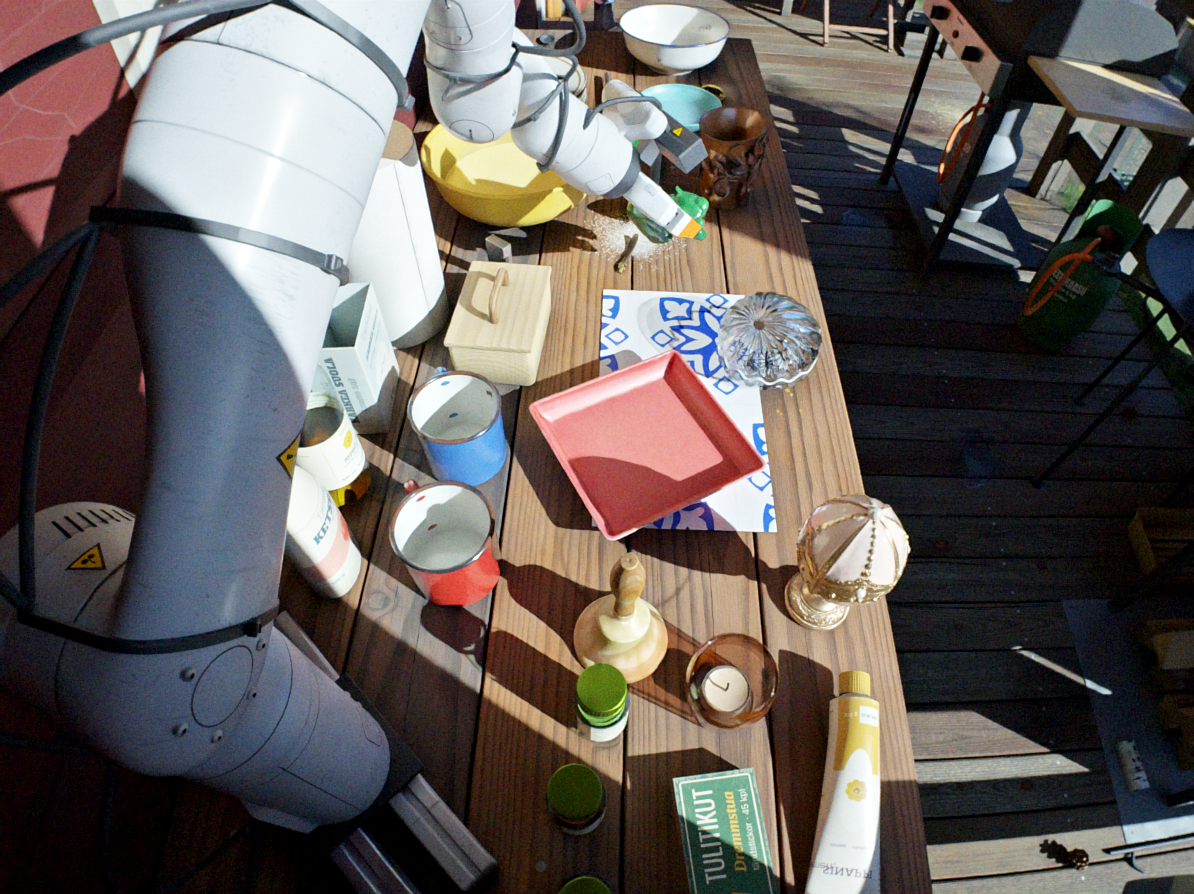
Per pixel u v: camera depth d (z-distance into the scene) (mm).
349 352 615
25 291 365
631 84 1191
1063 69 1558
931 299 2204
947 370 2013
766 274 882
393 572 623
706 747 536
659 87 1140
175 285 208
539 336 759
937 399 1943
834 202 2515
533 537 649
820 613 591
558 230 928
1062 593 1576
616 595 487
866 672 574
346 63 223
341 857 453
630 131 646
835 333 2093
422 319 773
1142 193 1957
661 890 472
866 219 2458
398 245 684
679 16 1253
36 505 367
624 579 467
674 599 614
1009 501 1736
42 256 194
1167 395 1979
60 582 220
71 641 210
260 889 460
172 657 220
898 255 2337
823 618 590
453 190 824
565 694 561
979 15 1783
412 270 717
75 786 402
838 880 467
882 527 483
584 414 725
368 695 555
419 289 742
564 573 627
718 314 832
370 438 714
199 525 222
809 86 3090
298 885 465
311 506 522
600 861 484
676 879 477
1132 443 1860
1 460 345
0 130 319
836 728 517
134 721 213
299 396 256
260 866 470
